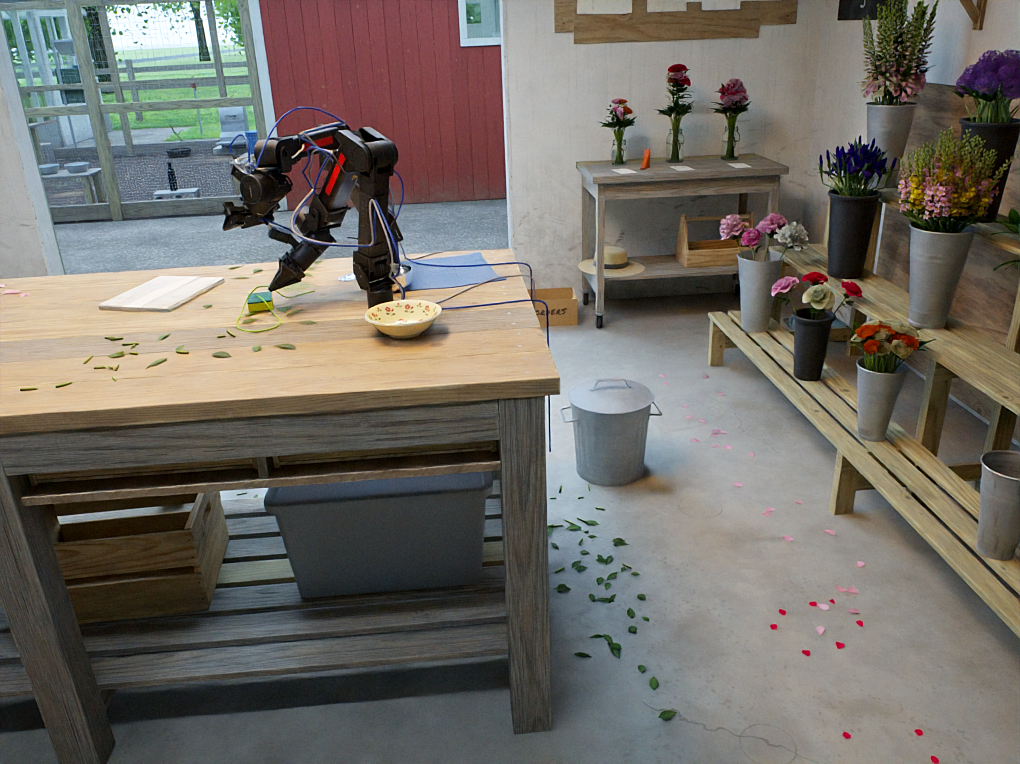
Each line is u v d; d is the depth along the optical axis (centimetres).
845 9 411.5
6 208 437.5
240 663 190.4
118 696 206.4
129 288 222.3
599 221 416.4
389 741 190.6
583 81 439.5
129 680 186.4
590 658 213.5
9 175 431.1
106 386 159.4
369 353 170.6
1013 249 248.1
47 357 175.4
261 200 182.0
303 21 707.7
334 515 200.0
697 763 181.8
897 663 207.4
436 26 719.1
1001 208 306.8
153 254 634.4
